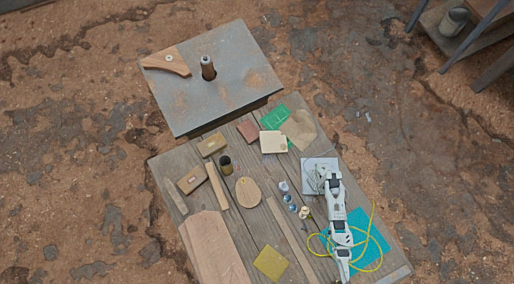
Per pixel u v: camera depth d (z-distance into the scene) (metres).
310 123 1.536
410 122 2.535
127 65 2.692
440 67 2.679
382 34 2.796
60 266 2.198
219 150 1.535
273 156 1.534
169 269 2.189
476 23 2.639
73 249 2.231
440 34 2.625
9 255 2.222
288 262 1.379
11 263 2.207
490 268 2.202
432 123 2.533
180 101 1.580
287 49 2.749
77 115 2.547
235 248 1.379
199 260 1.364
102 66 2.688
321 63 2.706
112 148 2.459
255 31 2.807
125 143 2.474
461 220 2.299
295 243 1.393
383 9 2.879
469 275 2.187
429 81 2.644
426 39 2.775
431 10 2.699
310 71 2.681
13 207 2.322
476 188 2.371
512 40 2.751
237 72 1.634
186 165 1.519
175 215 1.445
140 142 2.477
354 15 2.860
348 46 2.758
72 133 2.499
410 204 2.332
